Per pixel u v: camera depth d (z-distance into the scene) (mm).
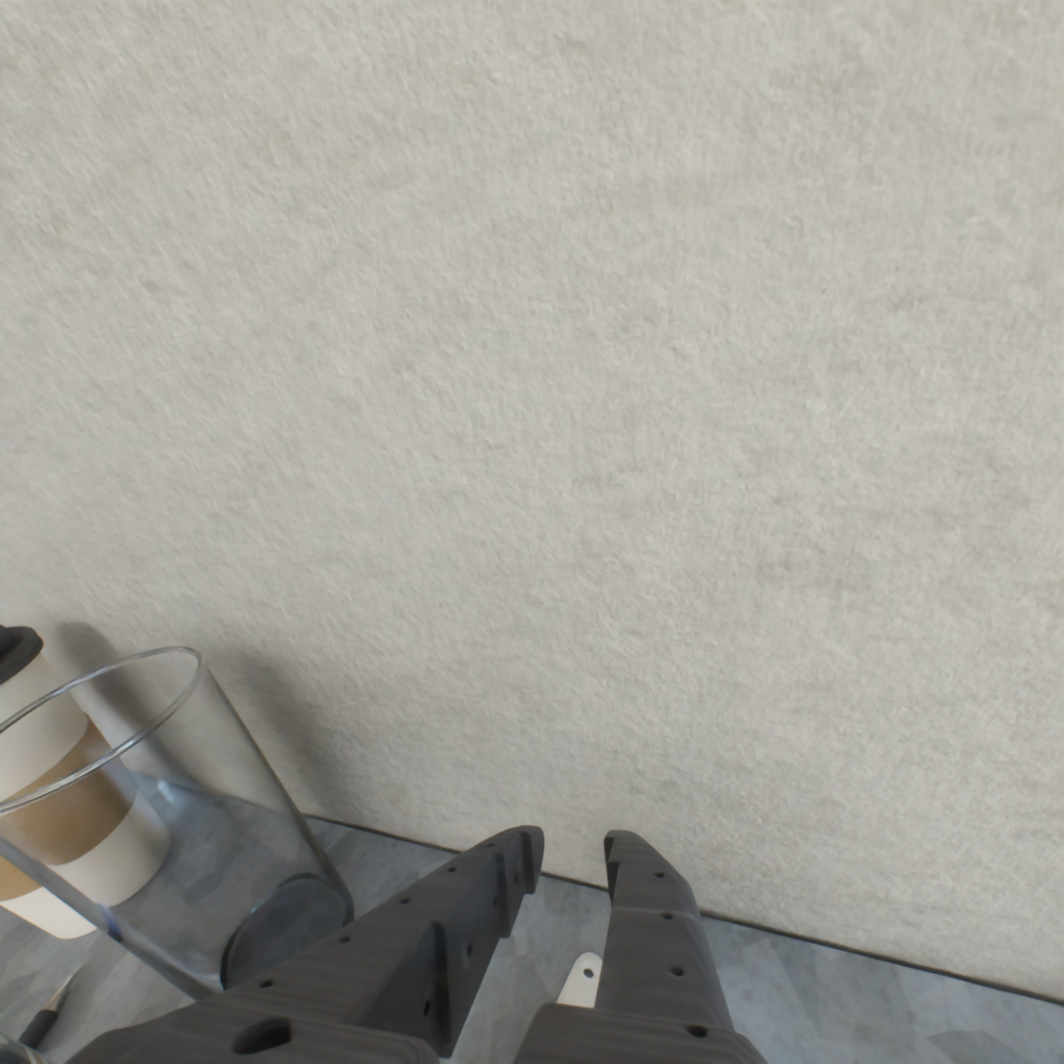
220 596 194
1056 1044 149
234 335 128
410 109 91
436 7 82
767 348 92
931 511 98
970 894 149
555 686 159
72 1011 206
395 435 129
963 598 104
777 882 176
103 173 116
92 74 105
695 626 130
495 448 121
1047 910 142
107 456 171
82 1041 195
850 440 96
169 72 100
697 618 128
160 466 165
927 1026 158
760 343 92
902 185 75
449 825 233
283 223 109
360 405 127
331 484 145
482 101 87
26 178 124
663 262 90
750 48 73
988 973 165
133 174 114
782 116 76
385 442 131
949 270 79
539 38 80
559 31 79
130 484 175
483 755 193
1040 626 102
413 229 101
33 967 226
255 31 92
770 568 115
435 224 99
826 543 108
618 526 122
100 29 100
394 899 69
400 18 84
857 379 90
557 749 176
